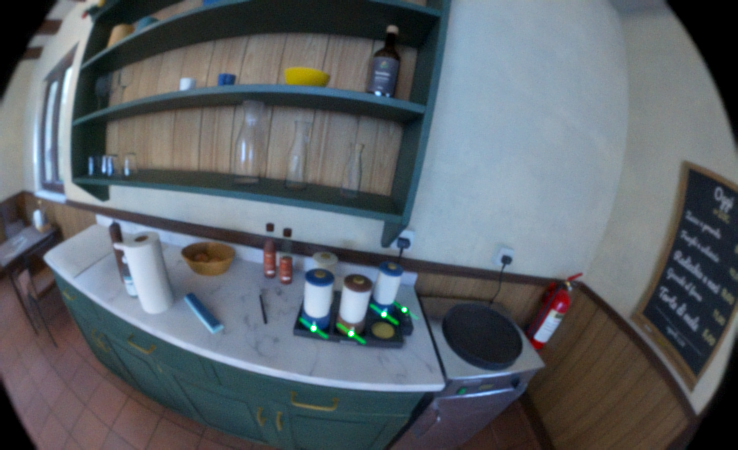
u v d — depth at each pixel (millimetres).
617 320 690
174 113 670
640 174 602
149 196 817
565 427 752
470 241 920
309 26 540
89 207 790
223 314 600
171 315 523
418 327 719
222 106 683
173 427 725
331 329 611
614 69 508
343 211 594
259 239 889
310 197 620
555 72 606
